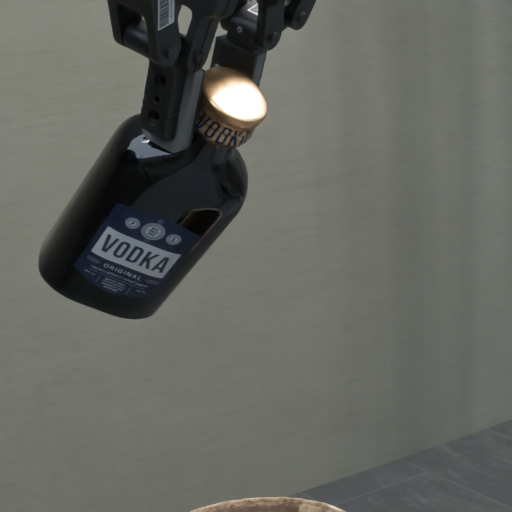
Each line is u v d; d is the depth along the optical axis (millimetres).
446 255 1356
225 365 1201
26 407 1079
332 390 1287
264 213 1200
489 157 1373
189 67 441
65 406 1102
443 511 1141
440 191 1335
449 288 1366
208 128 465
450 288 1367
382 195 1287
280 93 1190
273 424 1248
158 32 415
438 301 1359
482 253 1389
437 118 1317
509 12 1358
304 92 1206
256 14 480
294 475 1275
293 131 1206
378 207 1286
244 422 1225
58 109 1054
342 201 1256
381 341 1318
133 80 1093
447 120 1326
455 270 1368
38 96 1041
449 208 1347
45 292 1073
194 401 1185
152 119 463
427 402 1374
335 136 1238
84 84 1065
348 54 1232
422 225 1327
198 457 1199
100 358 1117
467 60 1330
